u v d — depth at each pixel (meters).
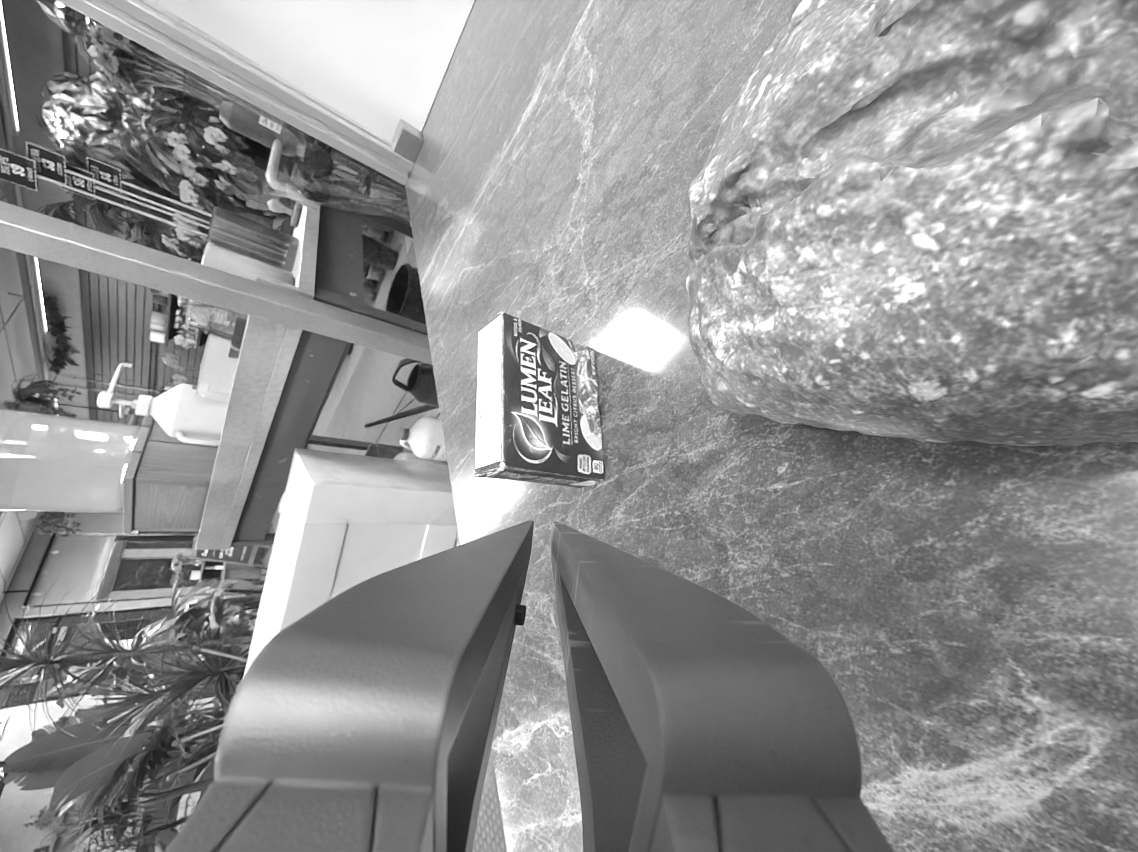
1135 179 0.062
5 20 3.176
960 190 0.074
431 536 1.100
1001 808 0.112
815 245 0.094
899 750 0.129
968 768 0.117
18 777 2.296
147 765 2.191
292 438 1.224
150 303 5.069
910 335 0.087
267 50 0.568
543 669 0.256
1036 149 0.067
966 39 0.076
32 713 5.127
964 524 0.126
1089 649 0.105
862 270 0.090
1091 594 0.106
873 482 0.145
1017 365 0.079
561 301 0.306
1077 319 0.072
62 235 0.644
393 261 3.533
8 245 0.627
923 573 0.131
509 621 0.087
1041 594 0.113
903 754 0.128
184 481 1.251
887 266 0.086
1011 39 0.071
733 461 0.185
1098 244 0.067
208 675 2.166
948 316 0.083
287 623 0.927
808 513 0.159
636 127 0.273
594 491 0.248
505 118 0.437
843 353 0.099
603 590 0.063
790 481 0.166
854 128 0.094
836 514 0.152
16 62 3.349
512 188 0.398
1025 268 0.073
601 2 0.331
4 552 5.280
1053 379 0.078
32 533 6.040
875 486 0.144
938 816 0.120
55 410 4.233
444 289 0.491
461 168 0.515
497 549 0.082
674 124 0.247
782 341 0.110
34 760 2.342
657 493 0.213
